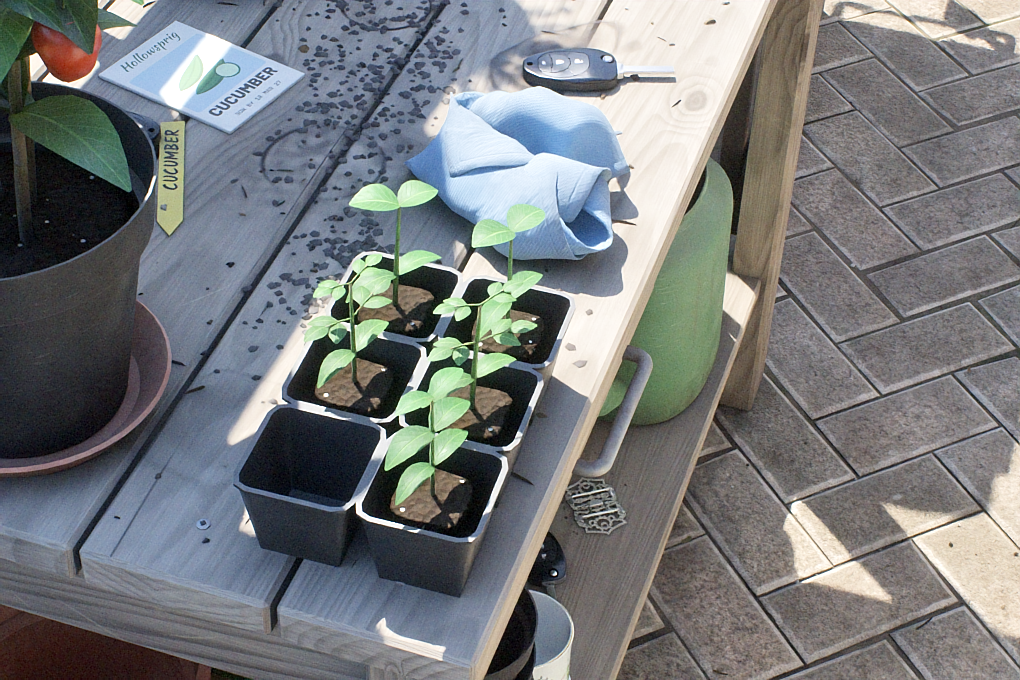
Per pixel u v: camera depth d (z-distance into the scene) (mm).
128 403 1090
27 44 920
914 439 2257
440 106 1317
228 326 1161
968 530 2154
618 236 1220
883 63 2837
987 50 2861
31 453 1053
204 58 1346
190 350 1131
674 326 1885
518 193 1178
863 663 2012
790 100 1981
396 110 1313
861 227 2545
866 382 2329
